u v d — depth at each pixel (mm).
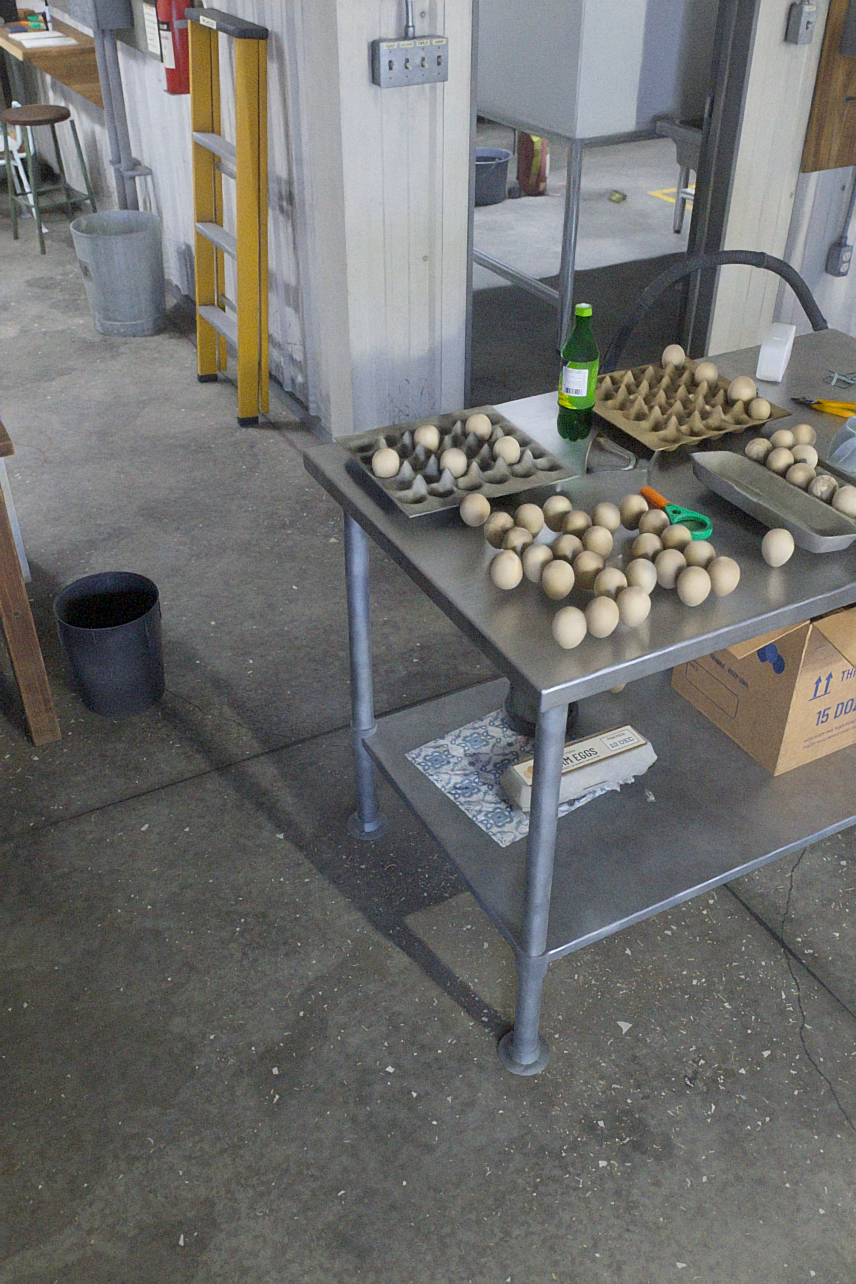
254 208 3626
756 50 3423
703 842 2027
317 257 3565
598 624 1468
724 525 1743
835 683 2097
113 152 4890
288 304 3898
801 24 3394
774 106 3588
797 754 2163
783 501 1774
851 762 2197
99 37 4635
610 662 1464
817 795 2123
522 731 2244
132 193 4851
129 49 4696
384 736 2261
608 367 2703
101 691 2672
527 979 1834
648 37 3971
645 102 4098
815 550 1636
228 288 4420
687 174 5655
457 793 2128
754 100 3512
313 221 3510
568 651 1483
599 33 3874
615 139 4146
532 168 6278
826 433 1999
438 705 2338
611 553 1678
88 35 5102
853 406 2071
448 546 1695
